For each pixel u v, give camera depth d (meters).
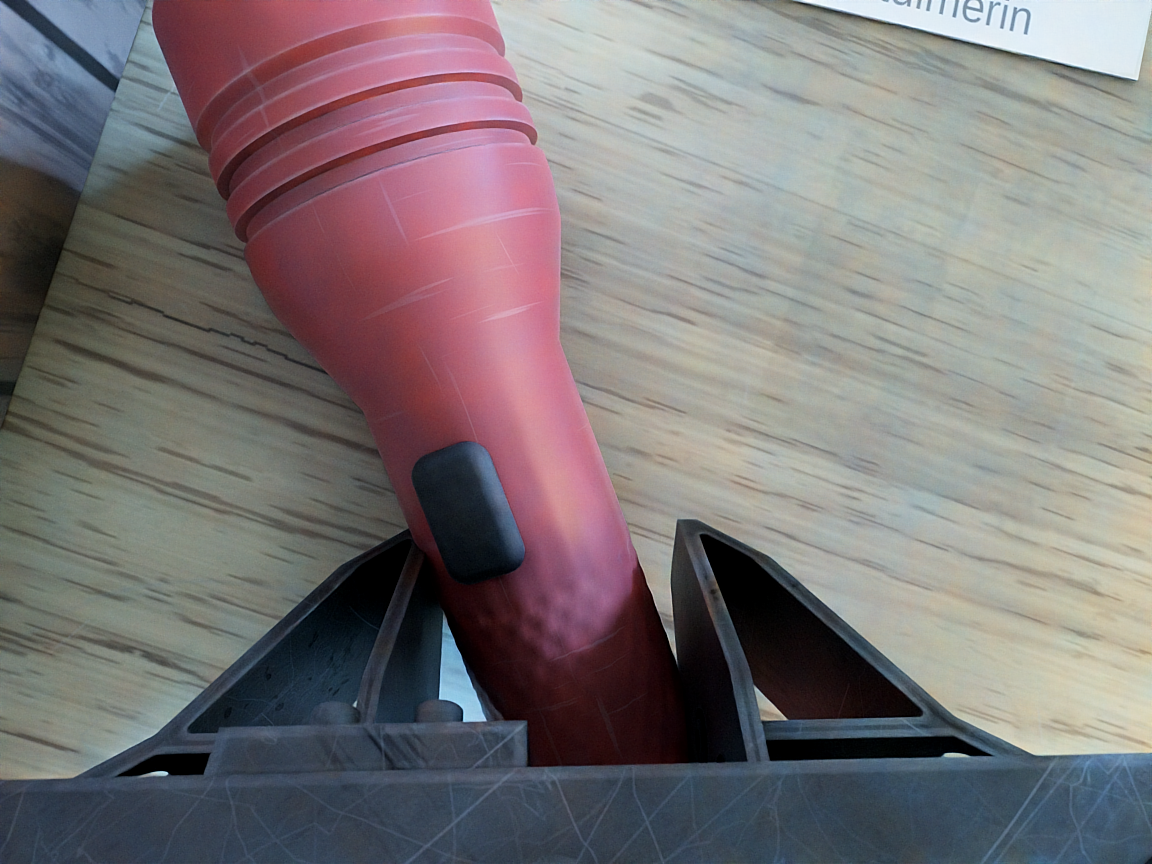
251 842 0.052
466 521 0.103
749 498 0.143
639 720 0.111
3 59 0.108
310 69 0.095
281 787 0.054
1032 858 0.051
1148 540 0.149
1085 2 0.144
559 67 0.139
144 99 0.135
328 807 0.053
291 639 0.103
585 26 0.140
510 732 0.061
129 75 0.135
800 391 0.144
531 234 0.105
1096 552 0.148
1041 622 0.148
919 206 0.144
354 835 0.052
